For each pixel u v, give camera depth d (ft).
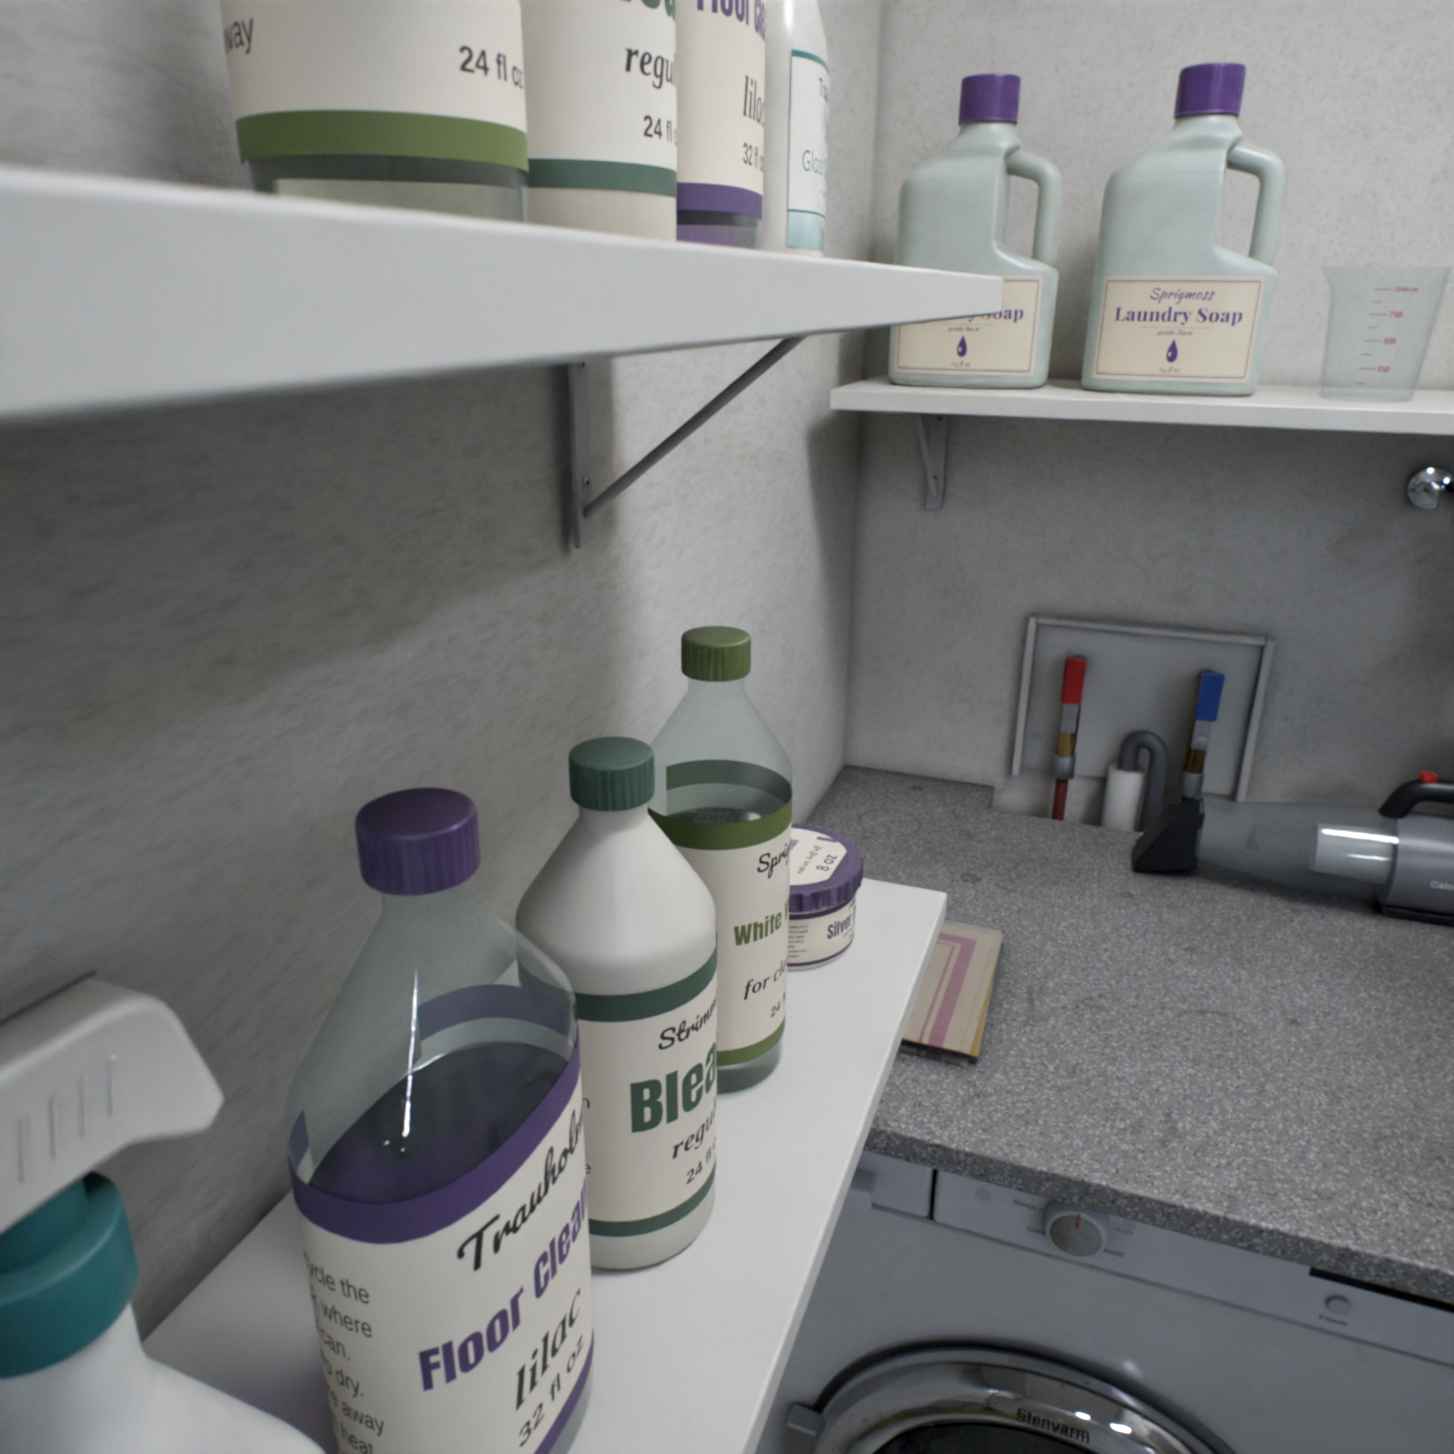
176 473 1.357
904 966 2.272
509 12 0.948
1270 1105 2.976
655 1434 1.338
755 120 1.559
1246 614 4.305
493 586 2.073
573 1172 1.203
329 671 1.671
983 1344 3.392
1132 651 4.483
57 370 0.311
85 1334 0.673
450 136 0.920
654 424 2.654
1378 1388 2.935
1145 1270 3.048
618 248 0.616
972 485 4.499
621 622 2.627
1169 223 3.377
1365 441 3.971
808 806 4.590
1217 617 4.345
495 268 0.506
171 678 1.392
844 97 3.748
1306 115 3.712
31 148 1.133
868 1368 3.509
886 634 4.841
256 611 1.513
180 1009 1.479
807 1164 1.754
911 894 2.544
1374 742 4.301
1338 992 3.462
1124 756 4.503
